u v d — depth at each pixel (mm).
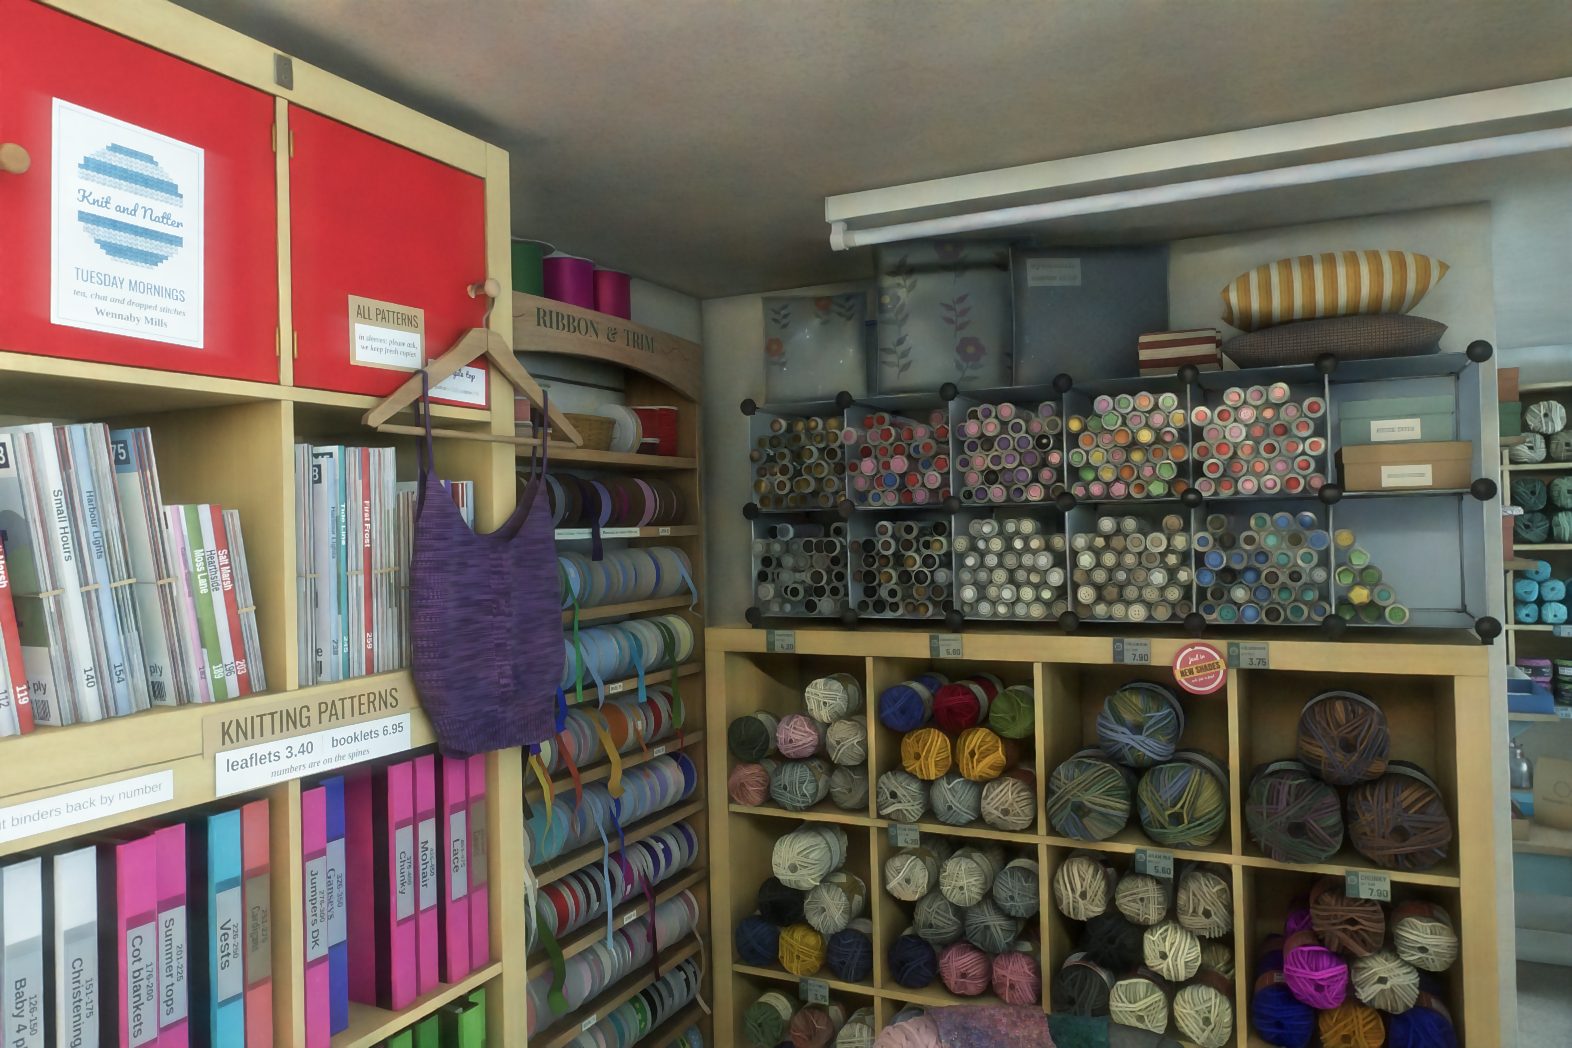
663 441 2414
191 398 1227
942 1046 1881
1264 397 1957
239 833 1206
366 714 1349
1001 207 2112
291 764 1247
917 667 2516
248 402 1276
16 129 1006
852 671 2702
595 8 1264
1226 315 2135
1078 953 2161
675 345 2351
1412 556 2109
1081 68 1466
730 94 1526
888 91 1529
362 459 1382
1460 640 1880
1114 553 2068
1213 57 1441
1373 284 1868
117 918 1075
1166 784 1993
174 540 1156
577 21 1296
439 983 1489
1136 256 2176
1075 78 1499
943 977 2217
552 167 1816
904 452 2252
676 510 2428
